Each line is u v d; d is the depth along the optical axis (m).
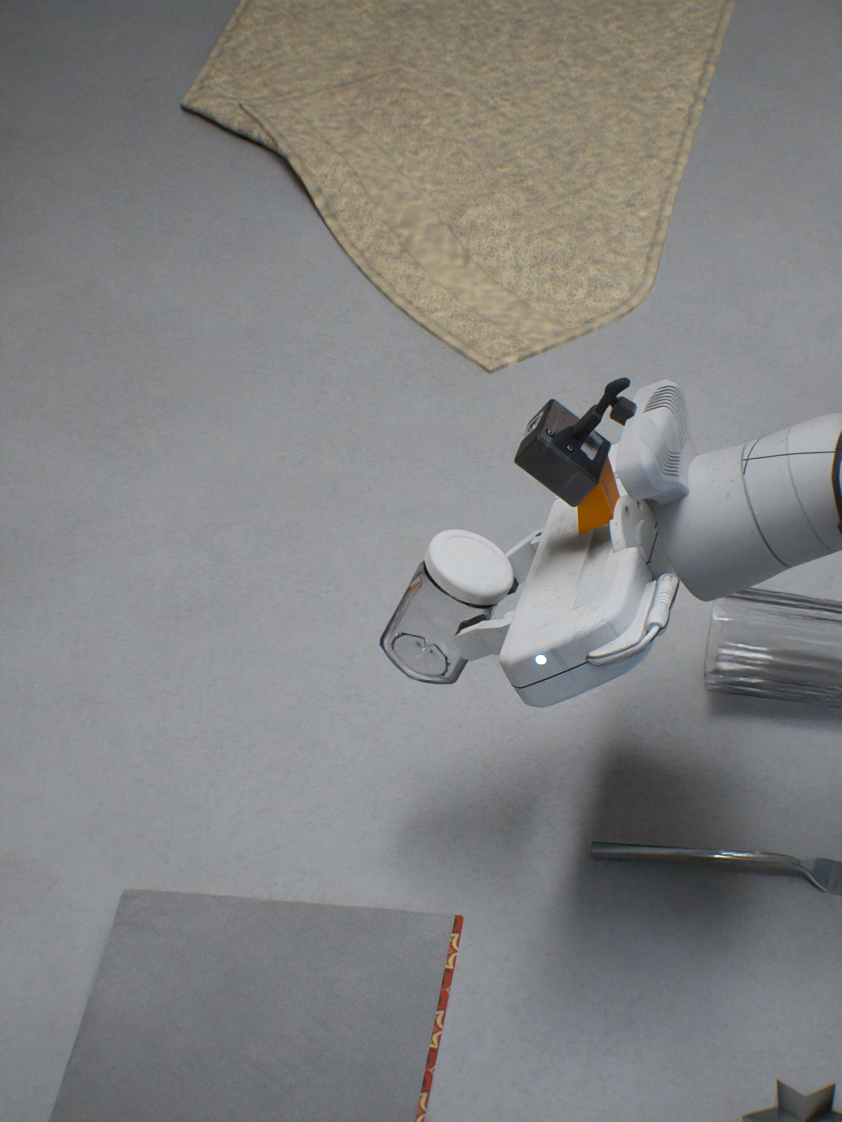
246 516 2.022
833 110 2.423
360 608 1.942
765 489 1.577
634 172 2.348
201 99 2.431
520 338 2.172
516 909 1.724
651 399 1.613
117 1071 1.632
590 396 2.120
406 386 2.136
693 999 1.665
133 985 1.682
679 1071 1.624
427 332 2.189
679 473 1.596
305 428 2.100
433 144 2.369
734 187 2.334
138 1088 1.622
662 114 2.417
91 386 2.148
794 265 2.245
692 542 1.594
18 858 1.769
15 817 1.796
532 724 1.849
